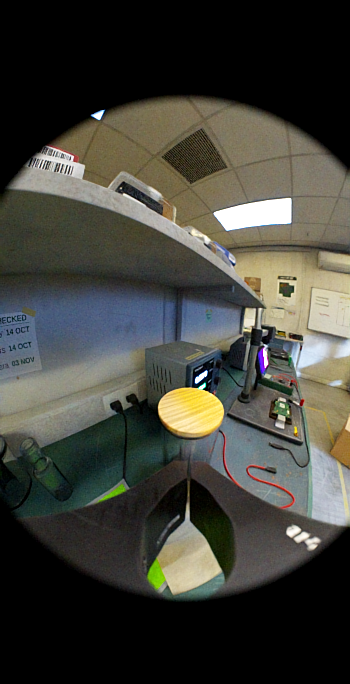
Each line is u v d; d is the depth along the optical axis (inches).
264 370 18.56
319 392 66.84
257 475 8.15
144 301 17.58
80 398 11.25
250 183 35.82
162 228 5.10
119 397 14.59
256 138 15.18
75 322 11.16
